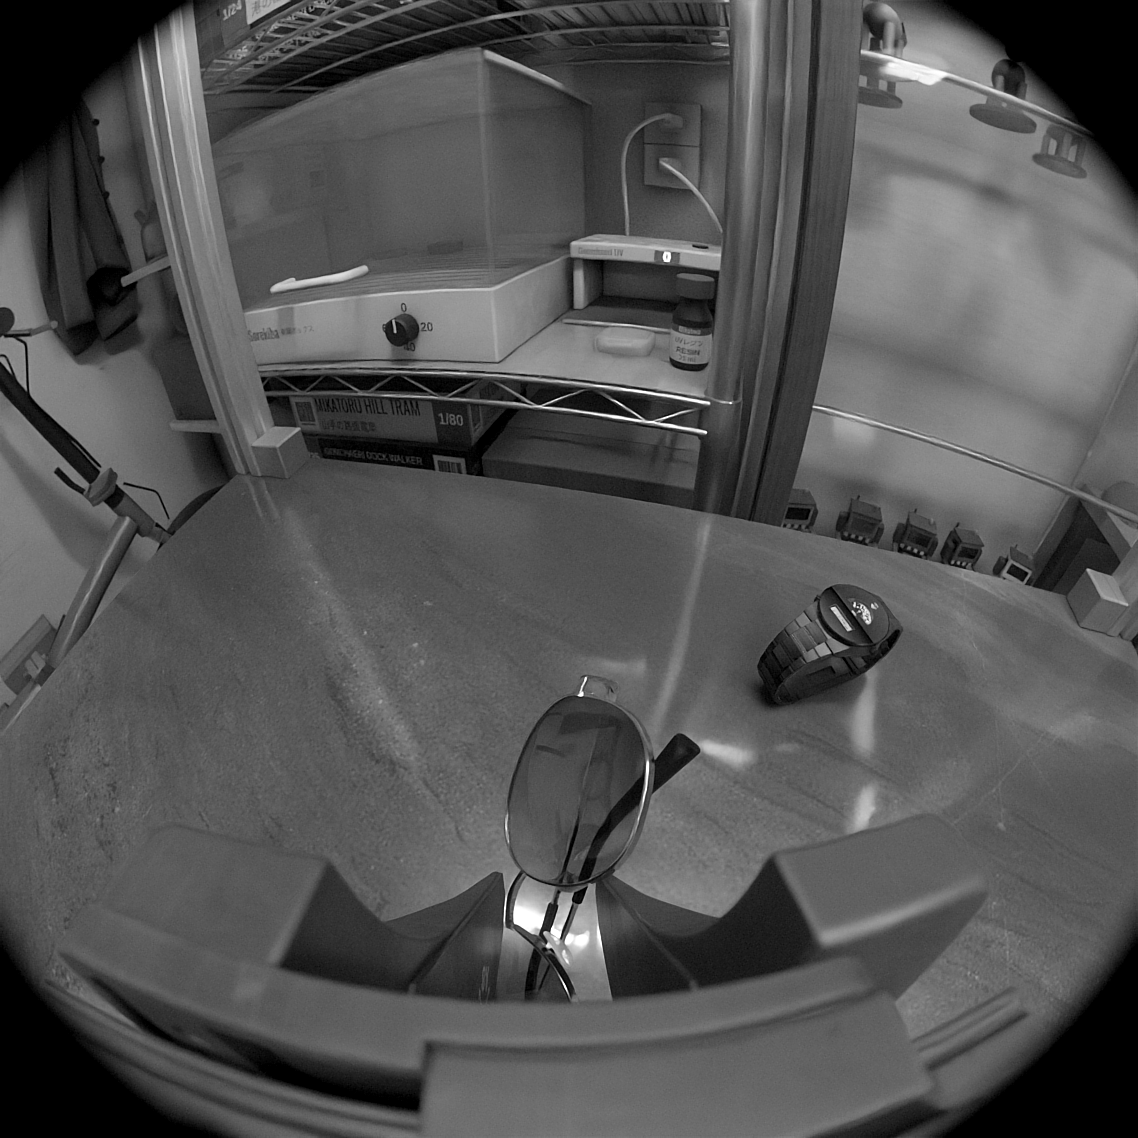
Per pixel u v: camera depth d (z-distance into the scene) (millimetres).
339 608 298
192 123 204
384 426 597
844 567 316
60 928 122
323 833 193
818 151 213
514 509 366
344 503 380
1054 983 102
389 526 356
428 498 380
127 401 850
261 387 392
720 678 257
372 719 241
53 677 240
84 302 554
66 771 190
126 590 310
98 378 749
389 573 320
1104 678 221
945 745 211
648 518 356
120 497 652
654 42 360
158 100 171
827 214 241
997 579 302
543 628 285
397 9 230
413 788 214
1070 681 225
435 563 326
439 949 58
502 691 255
